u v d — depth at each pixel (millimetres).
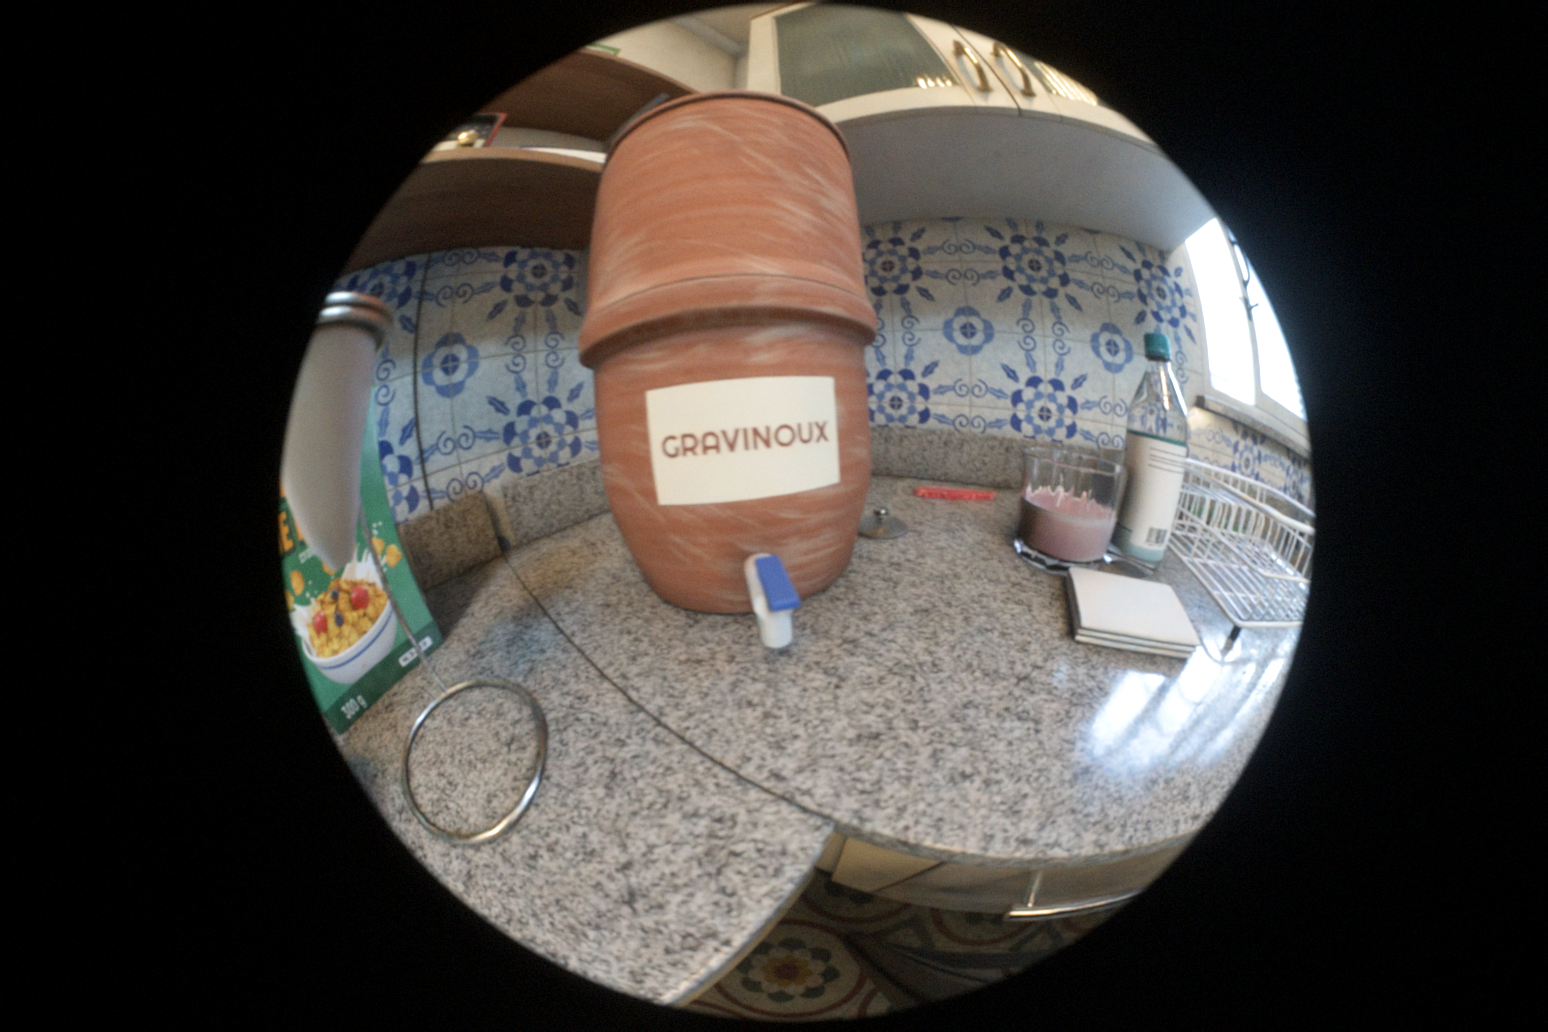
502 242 215
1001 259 393
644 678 174
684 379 165
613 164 114
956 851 66
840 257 172
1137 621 136
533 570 308
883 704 154
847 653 196
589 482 476
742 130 101
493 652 169
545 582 283
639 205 122
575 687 158
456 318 216
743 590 223
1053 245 321
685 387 166
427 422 224
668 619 236
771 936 259
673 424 172
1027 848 54
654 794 100
